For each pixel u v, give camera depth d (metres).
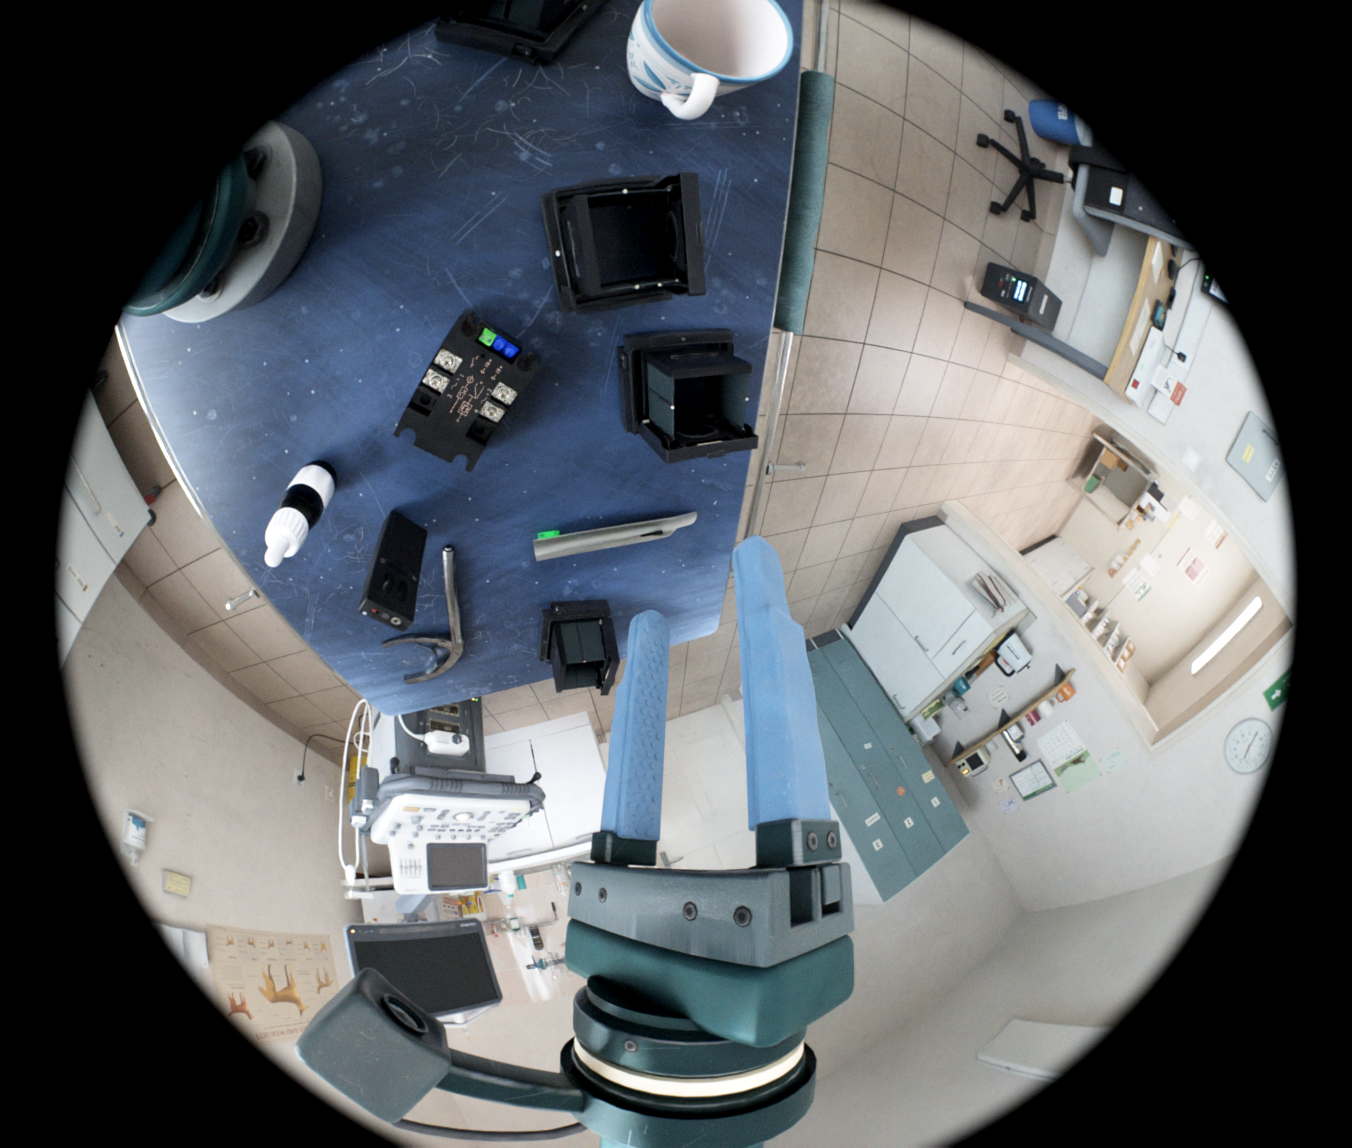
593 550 0.402
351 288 0.161
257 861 0.766
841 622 2.781
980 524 1.983
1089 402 1.018
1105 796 1.117
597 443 0.345
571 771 2.038
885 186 0.683
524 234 0.190
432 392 0.219
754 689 0.101
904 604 2.143
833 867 0.073
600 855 0.110
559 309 0.243
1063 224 0.672
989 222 0.779
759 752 0.089
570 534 0.385
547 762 2.061
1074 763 1.361
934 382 1.369
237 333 0.126
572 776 2.018
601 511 0.403
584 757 2.103
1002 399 1.597
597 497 0.389
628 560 0.470
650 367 0.281
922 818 1.795
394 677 0.456
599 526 0.417
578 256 0.179
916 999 1.273
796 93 0.134
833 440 1.443
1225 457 0.419
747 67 0.092
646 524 0.425
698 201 0.149
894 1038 1.075
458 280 0.196
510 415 0.292
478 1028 1.144
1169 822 0.661
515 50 0.069
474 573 0.395
